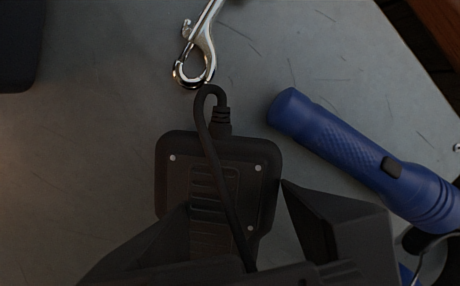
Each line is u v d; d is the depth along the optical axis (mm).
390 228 79
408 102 193
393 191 170
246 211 156
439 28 183
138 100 172
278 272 64
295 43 174
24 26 133
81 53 161
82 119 170
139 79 169
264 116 183
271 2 167
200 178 155
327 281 64
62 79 163
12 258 185
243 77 176
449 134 203
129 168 180
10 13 121
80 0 154
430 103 195
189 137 157
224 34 169
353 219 80
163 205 167
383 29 178
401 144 199
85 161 176
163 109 175
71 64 162
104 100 169
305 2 169
